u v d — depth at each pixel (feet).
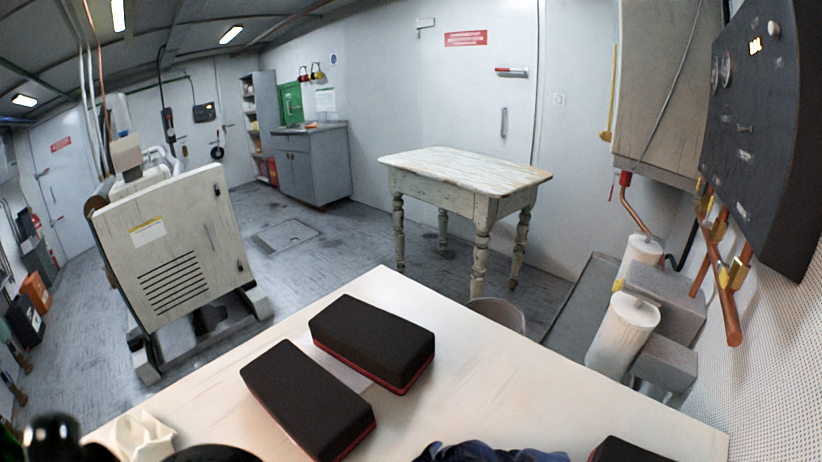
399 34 6.416
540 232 6.319
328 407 0.808
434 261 7.106
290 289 6.316
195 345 4.598
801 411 0.242
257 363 0.949
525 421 0.872
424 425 0.893
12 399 2.195
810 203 0.348
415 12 5.804
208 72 10.193
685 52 1.621
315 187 9.296
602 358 1.736
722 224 1.316
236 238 4.303
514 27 4.555
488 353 1.143
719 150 1.279
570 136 4.966
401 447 0.828
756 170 0.683
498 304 4.394
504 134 5.869
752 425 0.495
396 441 0.846
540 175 4.484
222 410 0.903
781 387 0.409
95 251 8.541
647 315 1.504
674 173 2.352
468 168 4.744
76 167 7.128
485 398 0.967
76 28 2.096
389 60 7.020
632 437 0.732
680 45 1.646
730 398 0.764
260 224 9.345
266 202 11.135
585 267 4.843
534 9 4.094
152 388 3.825
